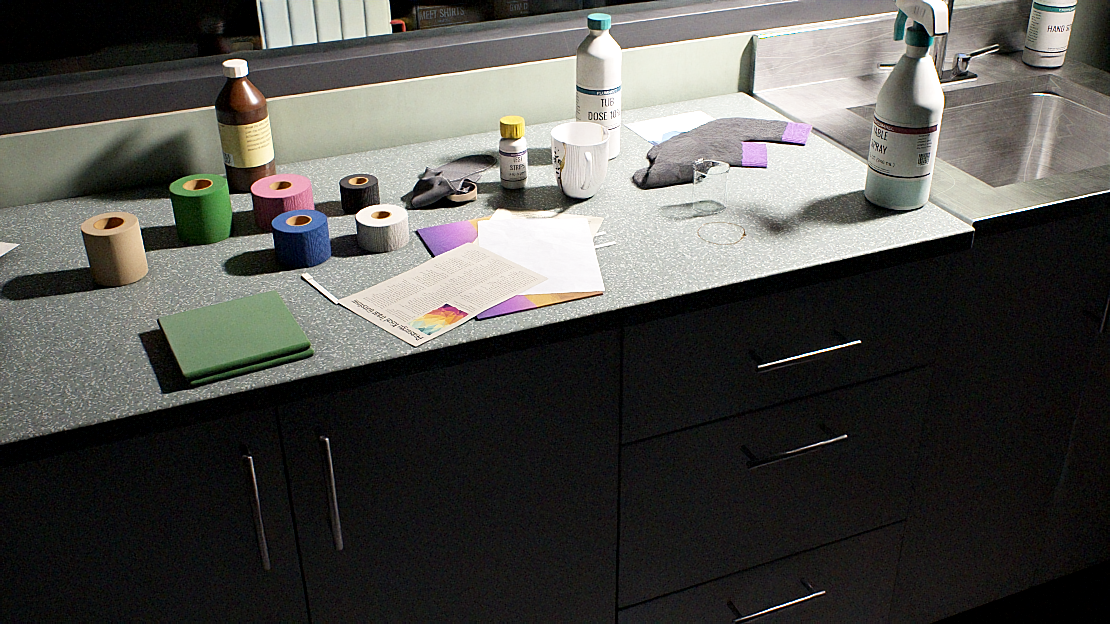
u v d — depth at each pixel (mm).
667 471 1535
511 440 1406
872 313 1548
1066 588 2196
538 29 1828
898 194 1549
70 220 1566
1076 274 1706
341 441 1309
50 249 1490
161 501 1253
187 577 1313
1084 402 1861
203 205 1470
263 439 1268
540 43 1818
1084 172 1671
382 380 1263
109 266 1384
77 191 1635
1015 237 1618
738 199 1602
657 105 1939
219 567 1324
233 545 1317
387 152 1768
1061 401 1836
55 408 1173
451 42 1772
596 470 1484
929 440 1751
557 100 1865
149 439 1213
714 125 1827
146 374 1227
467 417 1363
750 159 1708
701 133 1799
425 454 1364
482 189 1642
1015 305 1685
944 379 1699
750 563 1689
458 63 1780
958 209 1566
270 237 1513
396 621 1469
